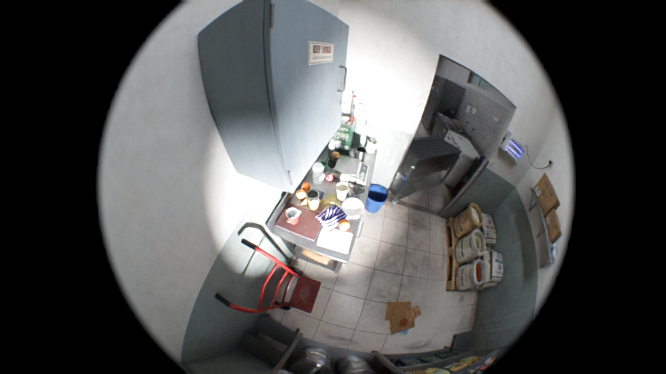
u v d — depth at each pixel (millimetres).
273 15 123
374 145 1547
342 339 1008
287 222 998
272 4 100
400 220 2071
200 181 388
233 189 576
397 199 2136
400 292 1384
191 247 360
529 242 545
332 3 546
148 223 170
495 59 382
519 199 946
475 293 1148
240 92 267
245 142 396
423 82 985
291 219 931
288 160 415
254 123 330
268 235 994
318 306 1274
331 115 649
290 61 250
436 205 2284
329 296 1363
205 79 246
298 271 1381
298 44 239
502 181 1170
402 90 1126
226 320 515
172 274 237
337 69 513
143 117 101
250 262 808
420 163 1653
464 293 1208
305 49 272
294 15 164
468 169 2097
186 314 229
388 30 733
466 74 2410
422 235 1905
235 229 635
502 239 1130
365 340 993
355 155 1452
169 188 257
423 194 2437
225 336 453
